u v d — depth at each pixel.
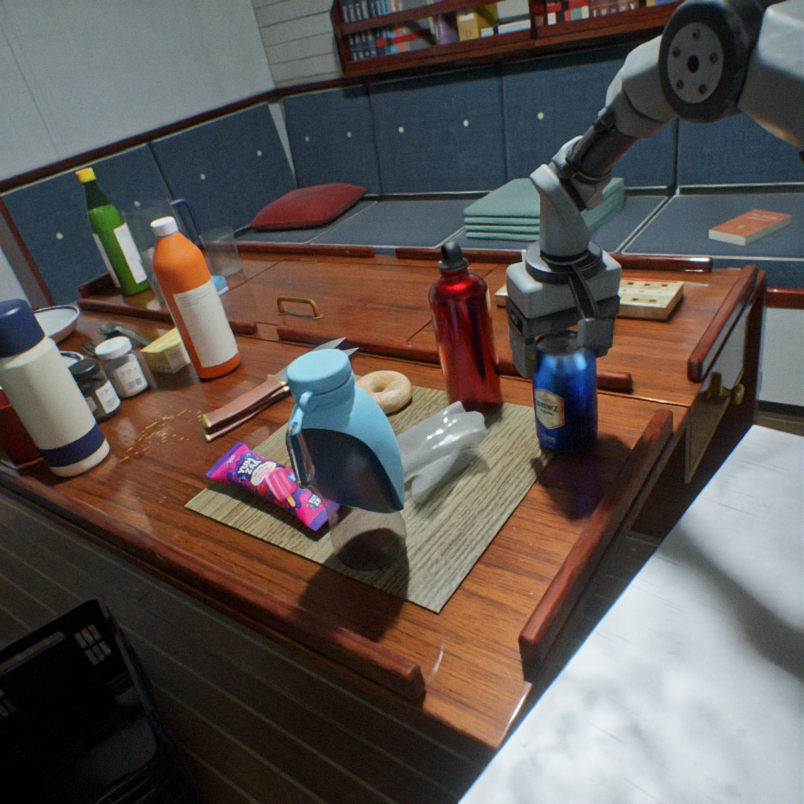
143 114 2.589
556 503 0.654
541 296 0.599
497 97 2.402
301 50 2.878
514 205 2.098
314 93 2.881
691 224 1.929
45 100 2.300
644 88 0.411
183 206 2.686
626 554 1.540
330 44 2.778
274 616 0.575
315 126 2.949
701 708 0.429
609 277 0.606
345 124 2.847
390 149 2.765
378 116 2.732
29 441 0.943
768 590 0.493
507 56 2.304
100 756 1.362
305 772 1.258
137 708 1.443
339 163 2.956
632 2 1.953
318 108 2.897
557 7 2.081
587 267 0.585
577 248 0.584
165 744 1.143
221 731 1.371
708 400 0.865
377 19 2.386
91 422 0.895
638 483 0.633
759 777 0.388
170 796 1.142
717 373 0.818
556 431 0.693
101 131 2.471
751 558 0.520
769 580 0.500
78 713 1.486
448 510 0.676
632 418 0.744
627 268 1.084
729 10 0.335
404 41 2.405
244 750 1.323
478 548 0.622
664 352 0.846
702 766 0.400
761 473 0.595
